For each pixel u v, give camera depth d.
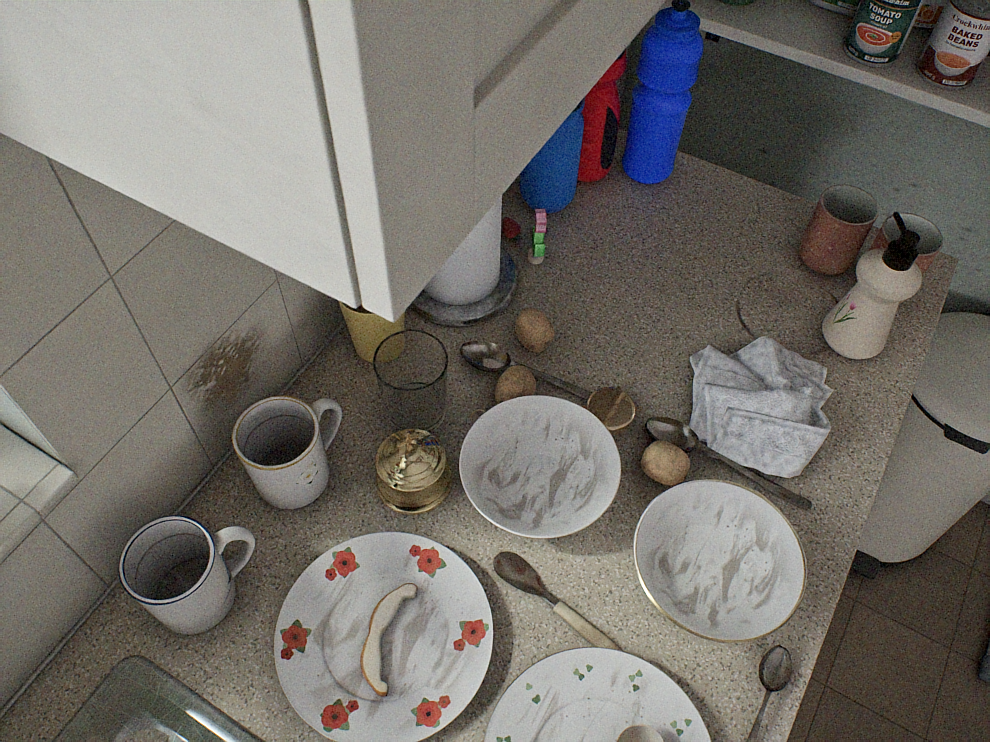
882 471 0.892
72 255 0.591
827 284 1.042
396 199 0.328
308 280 0.387
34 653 0.746
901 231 0.862
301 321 0.912
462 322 0.991
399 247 0.348
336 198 0.327
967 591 1.756
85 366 0.650
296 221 0.354
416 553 0.816
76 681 0.757
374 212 0.323
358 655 0.767
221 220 0.389
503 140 0.396
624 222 1.100
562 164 1.027
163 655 0.772
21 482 0.671
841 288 1.039
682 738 0.723
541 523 0.831
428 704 0.738
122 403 0.708
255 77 0.298
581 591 0.812
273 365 0.900
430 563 0.811
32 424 0.632
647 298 1.026
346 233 0.345
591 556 0.833
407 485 0.822
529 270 1.049
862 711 1.615
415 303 1.001
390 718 0.731
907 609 1.733
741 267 1.057
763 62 1.421
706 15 1.185
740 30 1.166
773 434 0.872
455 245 0.400
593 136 1.061
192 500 0.863
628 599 0.808
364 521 0.852
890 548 1.711
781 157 1.537
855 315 0.928
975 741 1.583
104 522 0.756
